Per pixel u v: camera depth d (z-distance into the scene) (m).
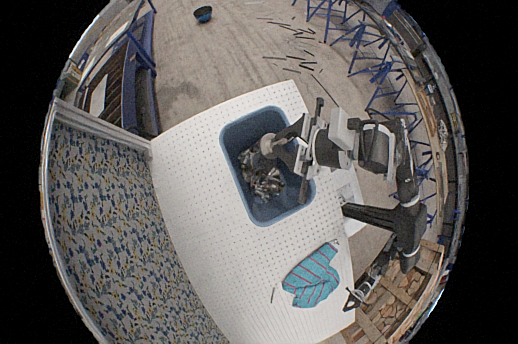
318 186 0.760
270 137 0.373
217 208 0.755
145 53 1.270
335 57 1.612
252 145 0.747
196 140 0.764
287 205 0.545
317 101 0.293
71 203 0.194
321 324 0.733
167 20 1.636
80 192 0.250
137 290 0.361
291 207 0.502
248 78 1.592
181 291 0.620
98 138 0.379
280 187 0.732
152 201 0.701
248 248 0.750
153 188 0.747
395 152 0.173
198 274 0.744
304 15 1.638
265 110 0.473
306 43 1.615
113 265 0.307
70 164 0.208
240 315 0.737
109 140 0.452
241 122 0.490
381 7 1.014
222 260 0.747
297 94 0.773
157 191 0.756
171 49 1.609
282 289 0.743
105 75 0.811
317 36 1.622
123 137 0.514
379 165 0.188
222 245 0.750
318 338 0.728
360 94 1.598
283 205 0.570
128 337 0.168
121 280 0.311
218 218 0.753
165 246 0.672
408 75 0.780
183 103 1.582
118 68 0.826
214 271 0.745
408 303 0.514
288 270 0.747
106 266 0.272
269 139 0.373
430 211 1.556
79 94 1.484
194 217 0.753
